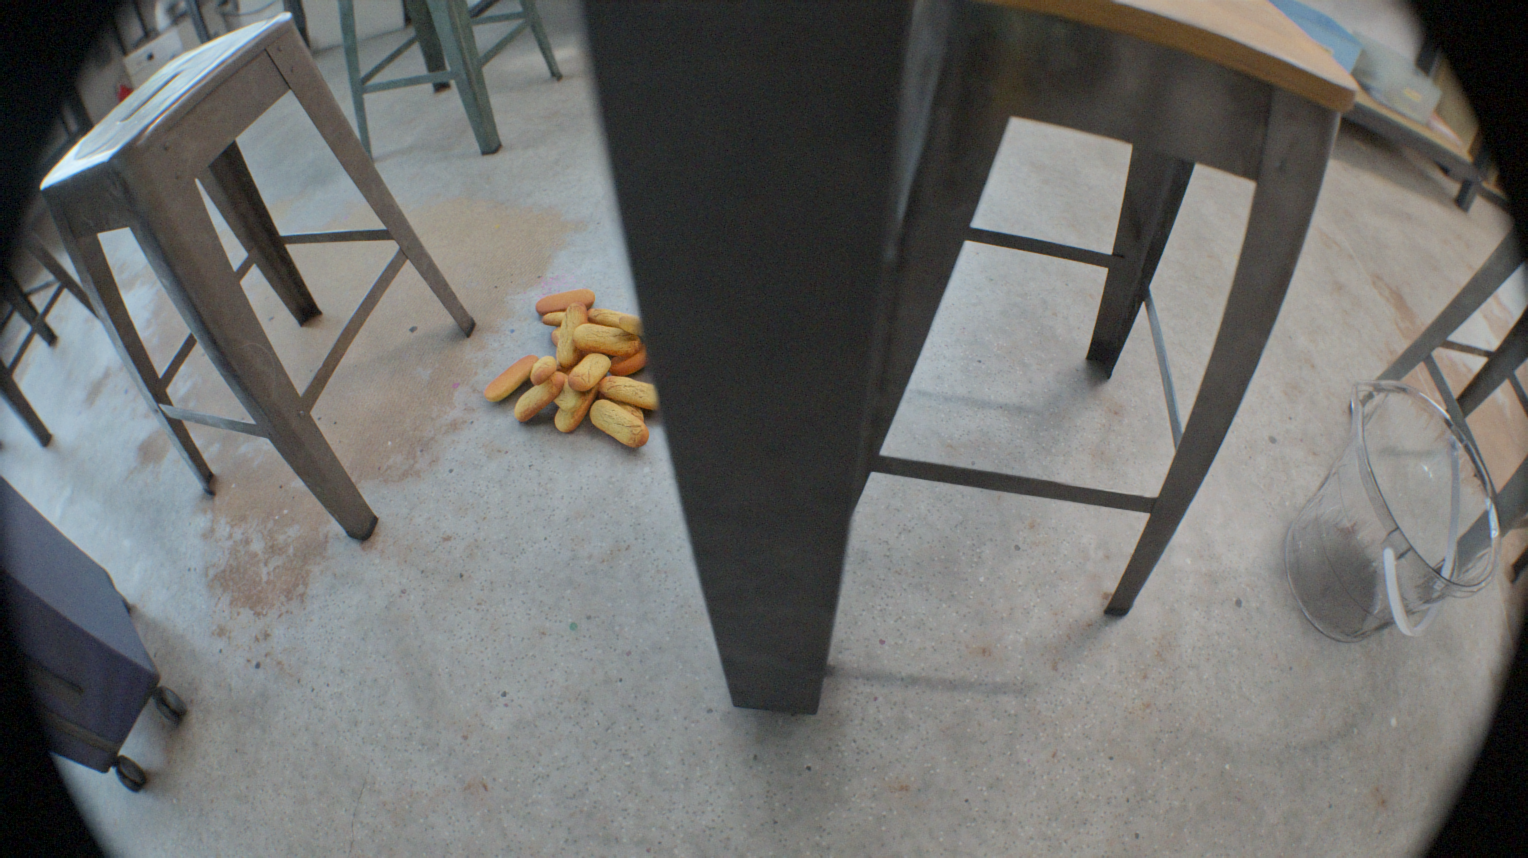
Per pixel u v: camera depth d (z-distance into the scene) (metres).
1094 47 0.326
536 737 0.690
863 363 0.254
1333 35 1.350
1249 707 0.661
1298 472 0.857
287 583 0.793
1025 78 0.354
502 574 0.809
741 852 0.619
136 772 0.573
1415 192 1.485
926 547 0.820
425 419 0.955
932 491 0.866
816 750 0.683
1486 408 0.921
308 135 1.629
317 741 0.666
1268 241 0.376
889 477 0.880
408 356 1.034
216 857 0.549
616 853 0.616
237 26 2.119
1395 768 0.562
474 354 1.028
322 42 2.166
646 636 0.763
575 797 0.652
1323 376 0.973
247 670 0.712
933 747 0.678
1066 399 0.948
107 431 0.974
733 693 0.648
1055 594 0.775
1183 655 0.713
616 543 0.834
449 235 1.224
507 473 0.896
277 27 0.533
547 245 1.181
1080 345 1.010
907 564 0.808
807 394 0.273
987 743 0.676
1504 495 0.540
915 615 0.770
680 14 0.153
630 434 0.895
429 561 0.819
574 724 0.701
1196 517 0.824
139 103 0.480
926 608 0.774
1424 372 0.982
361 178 0.749
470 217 1.254
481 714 0.704
